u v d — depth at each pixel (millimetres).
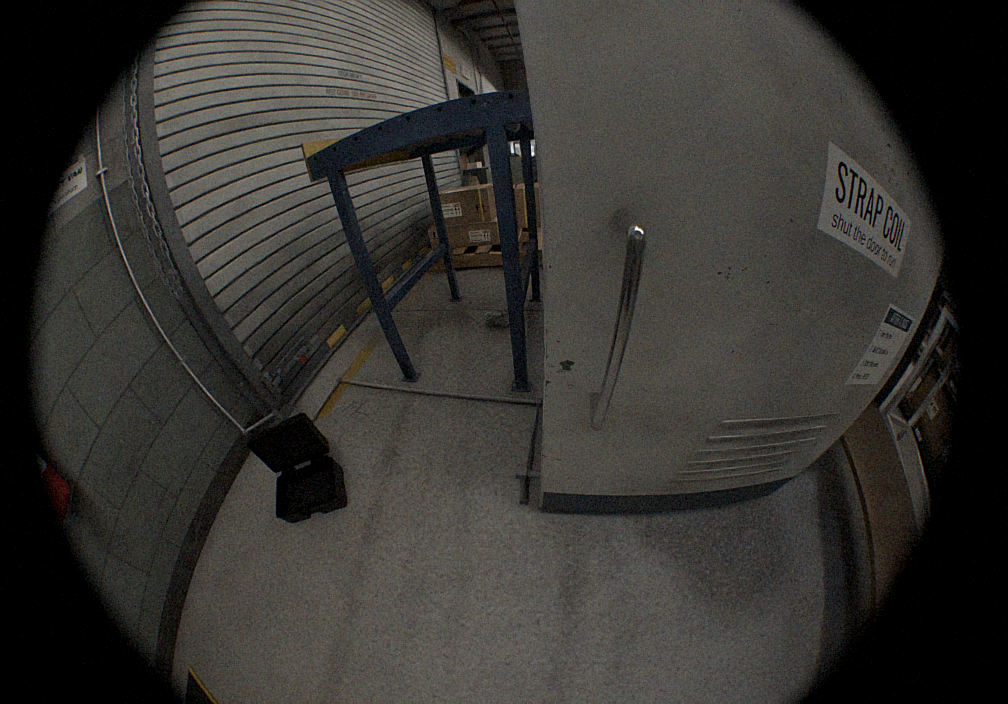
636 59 63
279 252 868
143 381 336
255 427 842
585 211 133
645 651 268
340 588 451
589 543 519
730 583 314
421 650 341
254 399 830
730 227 109
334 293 1252
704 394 203
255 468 740
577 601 413
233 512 577
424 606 434
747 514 431
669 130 86
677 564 414
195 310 539
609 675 244
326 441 722
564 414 263
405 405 936
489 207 1615
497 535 571
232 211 586
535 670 292
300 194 896
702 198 105
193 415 545
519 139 860
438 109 389
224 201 534
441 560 529
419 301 1527
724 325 153
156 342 393
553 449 317
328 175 516
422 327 1308
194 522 430
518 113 379
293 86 569
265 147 615
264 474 722
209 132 330
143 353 338
